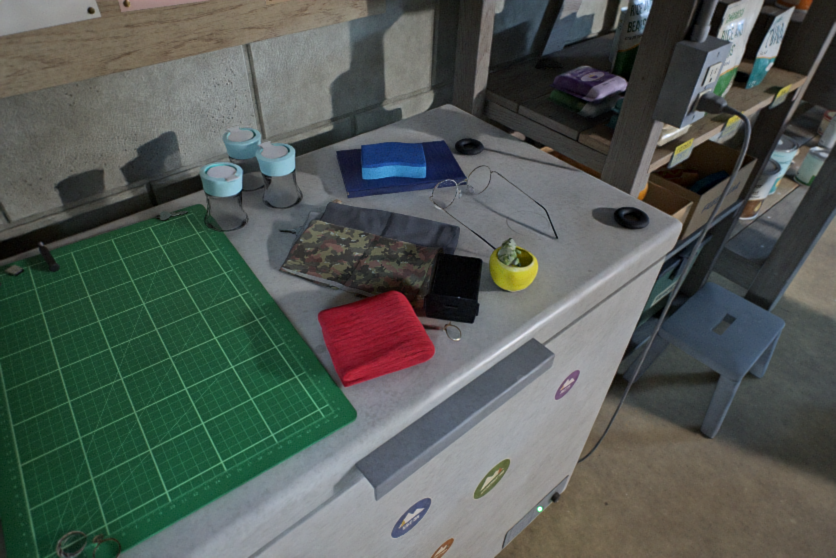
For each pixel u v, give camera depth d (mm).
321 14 888
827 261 2099
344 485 534
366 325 590
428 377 581
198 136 896
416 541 790
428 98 1189
